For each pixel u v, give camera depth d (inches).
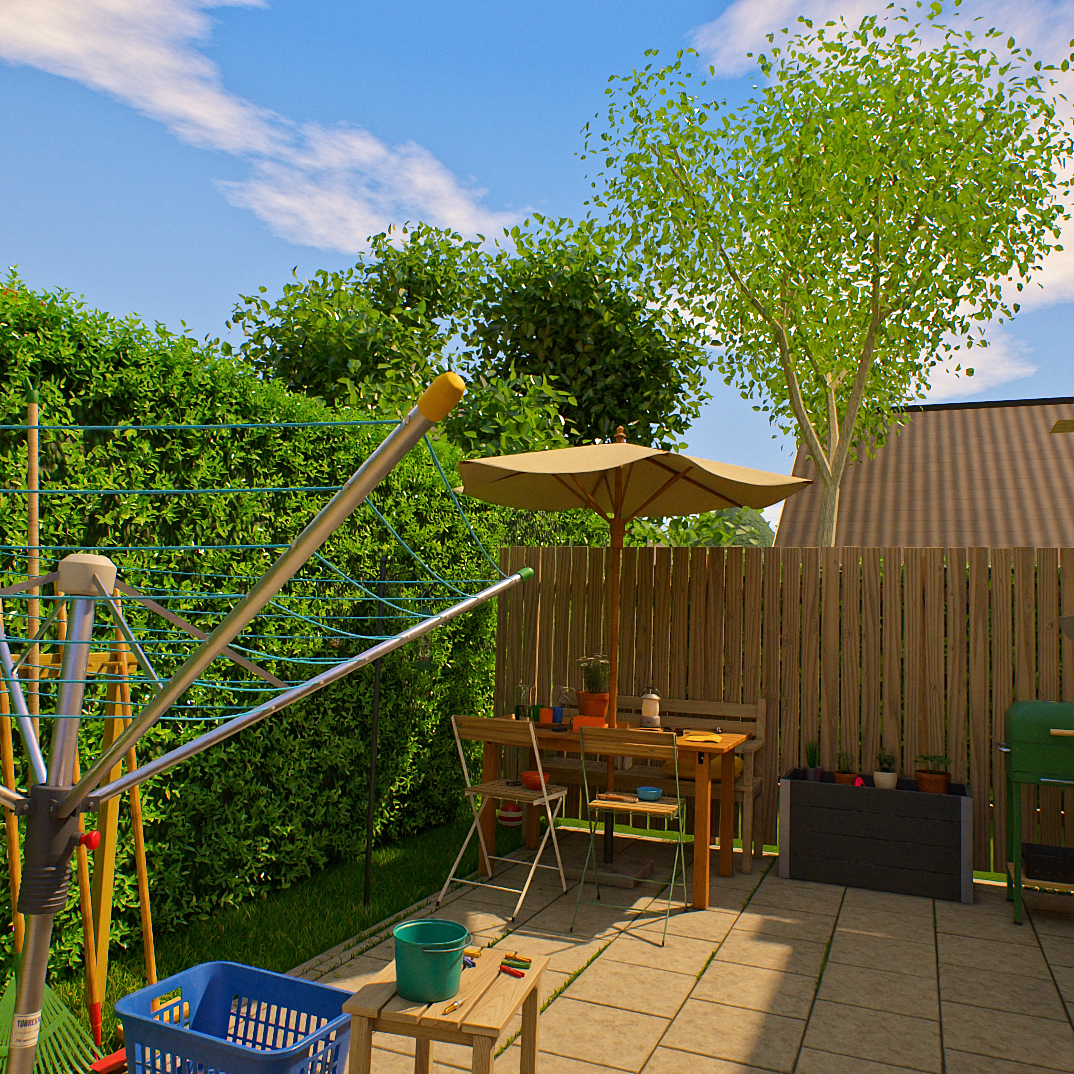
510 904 160.99
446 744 213.97
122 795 132.03
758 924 154.99
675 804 157.99
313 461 167.64
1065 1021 120.14
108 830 113.83
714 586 213.74
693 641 214.45
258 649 157.26
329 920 149.10
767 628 208.16
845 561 202.97
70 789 59.52
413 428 34.46
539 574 231.70
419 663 154.60
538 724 181.73
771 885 178.98
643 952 139.84
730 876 183.45
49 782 59.73
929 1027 116.70
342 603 164.92
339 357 321.03
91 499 122.13
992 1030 116.46
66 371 119.60
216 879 148.83
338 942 139.43
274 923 146.58
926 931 154.44
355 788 184.63
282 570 40.60
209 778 147.51
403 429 34.68
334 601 176.01
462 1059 103.75
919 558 197.14
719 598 213.03
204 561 147.02
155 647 138.68
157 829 137.63
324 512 38.21
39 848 58.38
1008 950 146.63
